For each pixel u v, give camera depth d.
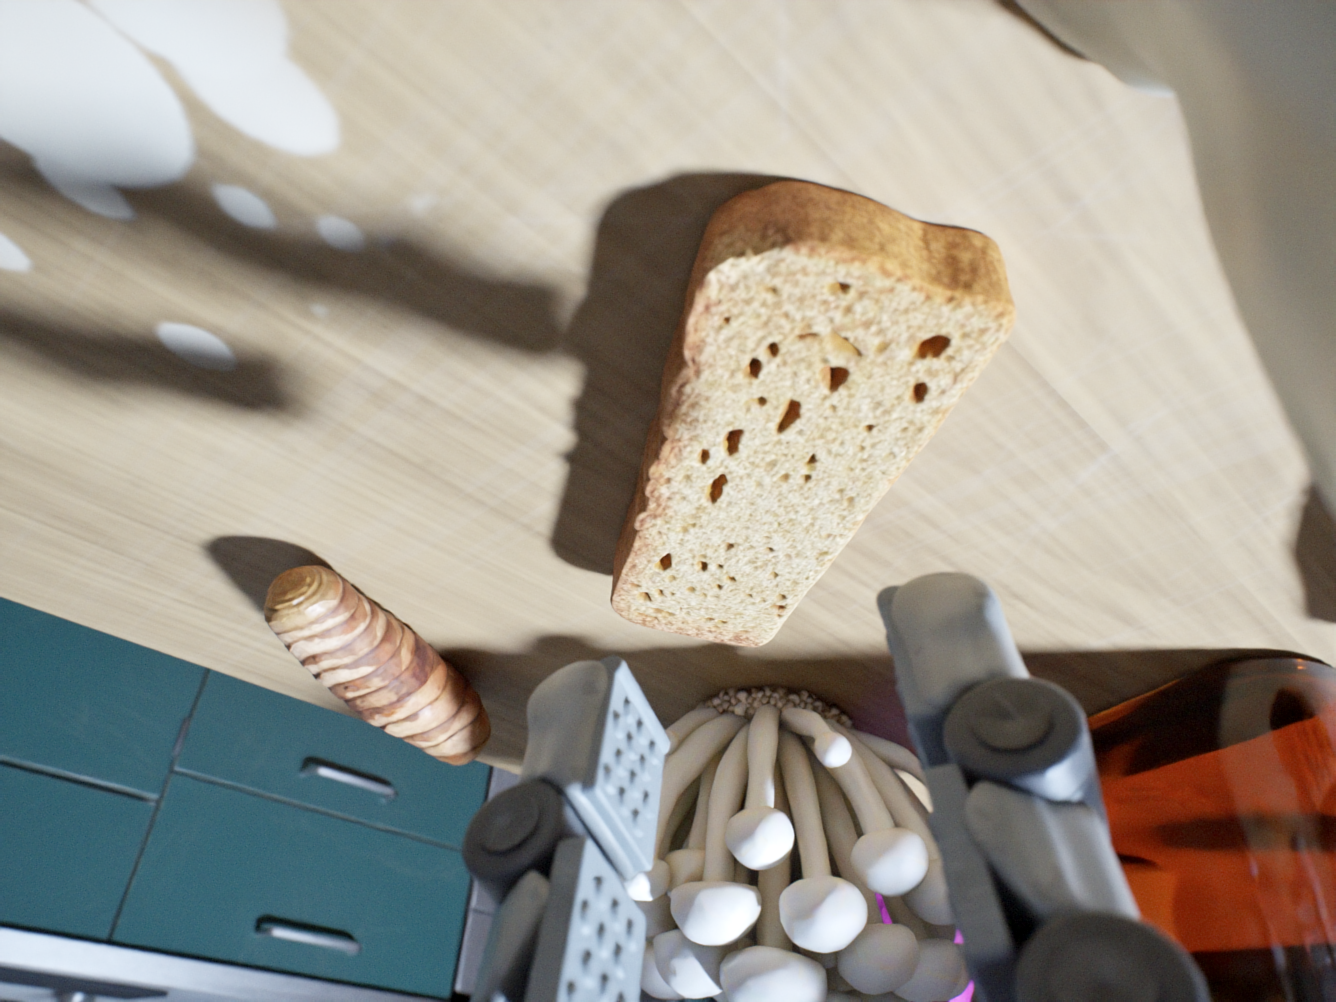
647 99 0.113
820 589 0.208
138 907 1.199
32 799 1.162
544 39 0.108
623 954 0.100
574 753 0.110
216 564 0.218
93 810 1.203
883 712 0.263
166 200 0.131
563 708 0.116
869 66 0.108
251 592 0.229
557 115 0.116
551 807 0.105
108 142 0.123
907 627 0.105
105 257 0.141
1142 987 0.067
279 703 1.421
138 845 1.224
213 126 0.121
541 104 0.115
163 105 0.118
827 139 0.116
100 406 0.171
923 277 0.118
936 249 0.122
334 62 0.112
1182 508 0.174
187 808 1.280
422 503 0.191
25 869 1.132
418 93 0.115
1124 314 0.136
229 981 1.222
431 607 0.229
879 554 0.195
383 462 0.180
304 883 1.352
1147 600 0.203
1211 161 0.062
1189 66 0.064
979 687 0.095
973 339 0.124
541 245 0.133
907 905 0.216
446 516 0.194
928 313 0.120
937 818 0.086
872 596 0.209
